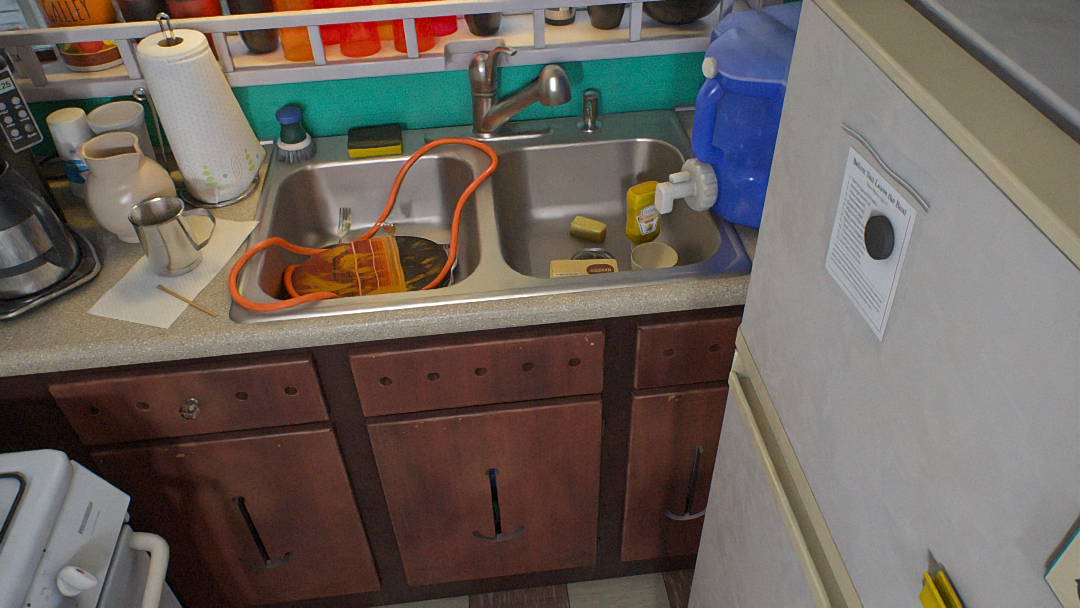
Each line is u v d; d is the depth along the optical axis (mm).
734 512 960
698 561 1168
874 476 591
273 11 1479
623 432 1534
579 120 1673
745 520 919
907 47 524
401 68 1492
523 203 1669
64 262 1225
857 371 602
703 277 1279
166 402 1317
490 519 1639
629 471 1586
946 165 464
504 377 1369
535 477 1563
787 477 825
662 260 1548
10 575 922
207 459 1421
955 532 491
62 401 1290
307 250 1491
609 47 1511
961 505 482
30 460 1045
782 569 810
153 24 1394
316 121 1634
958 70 497
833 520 672
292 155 1570
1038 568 417
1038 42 519
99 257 1370
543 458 1527
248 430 1410
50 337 1222
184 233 1295
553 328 1332
